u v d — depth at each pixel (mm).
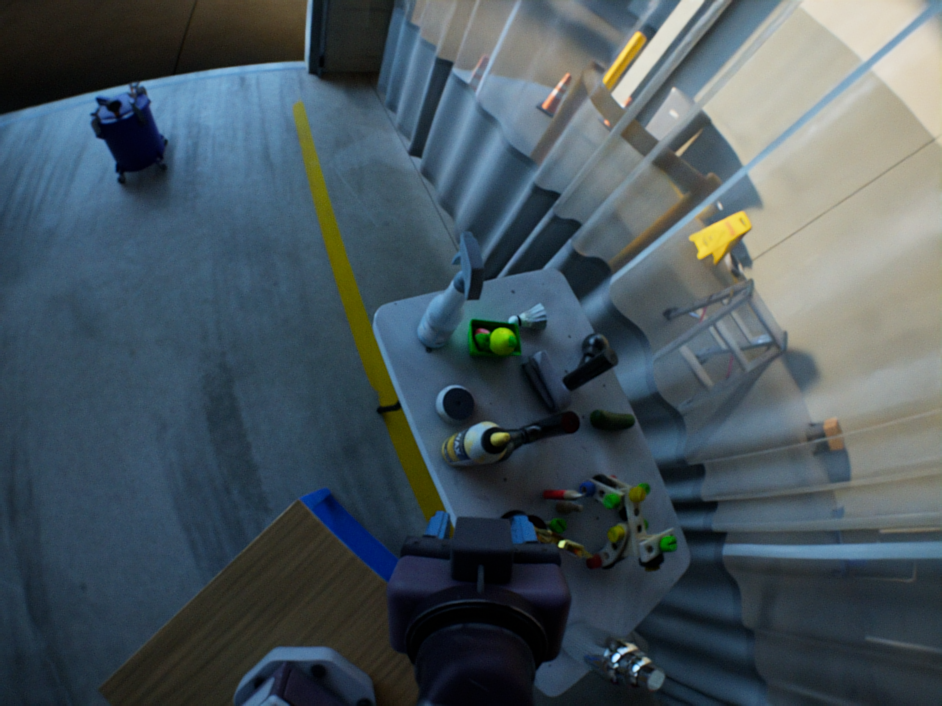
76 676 483
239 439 1080
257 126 1641
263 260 1367
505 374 727
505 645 103
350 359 1356
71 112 1162
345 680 362
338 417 1253
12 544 544
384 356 673
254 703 252
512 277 840
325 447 1192
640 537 546
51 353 836
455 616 122
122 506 803
